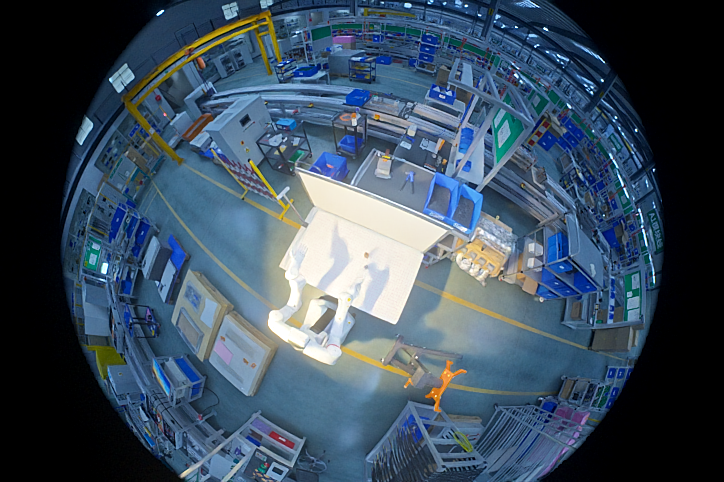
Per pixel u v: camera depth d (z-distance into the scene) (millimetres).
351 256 1677
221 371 1539
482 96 747
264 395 1663
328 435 1457
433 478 368
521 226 2560
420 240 1482
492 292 2183
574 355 1424
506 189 2490
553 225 2231
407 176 1466
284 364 1880
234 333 1792
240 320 1956
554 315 1902
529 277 1702
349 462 1216
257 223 2603
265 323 2077
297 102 2800
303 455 1235
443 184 1389
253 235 2532
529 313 1998
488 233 1738
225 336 1745
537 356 1676
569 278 1242
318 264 1652
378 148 3116
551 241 1358
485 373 1736
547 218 2222
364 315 2145
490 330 1981
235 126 2021
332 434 1468
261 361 1683
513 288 2178
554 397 1058
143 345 1327
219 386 1607
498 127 1272
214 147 3195
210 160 3267
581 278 1088
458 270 2323
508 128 1038
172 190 3033
